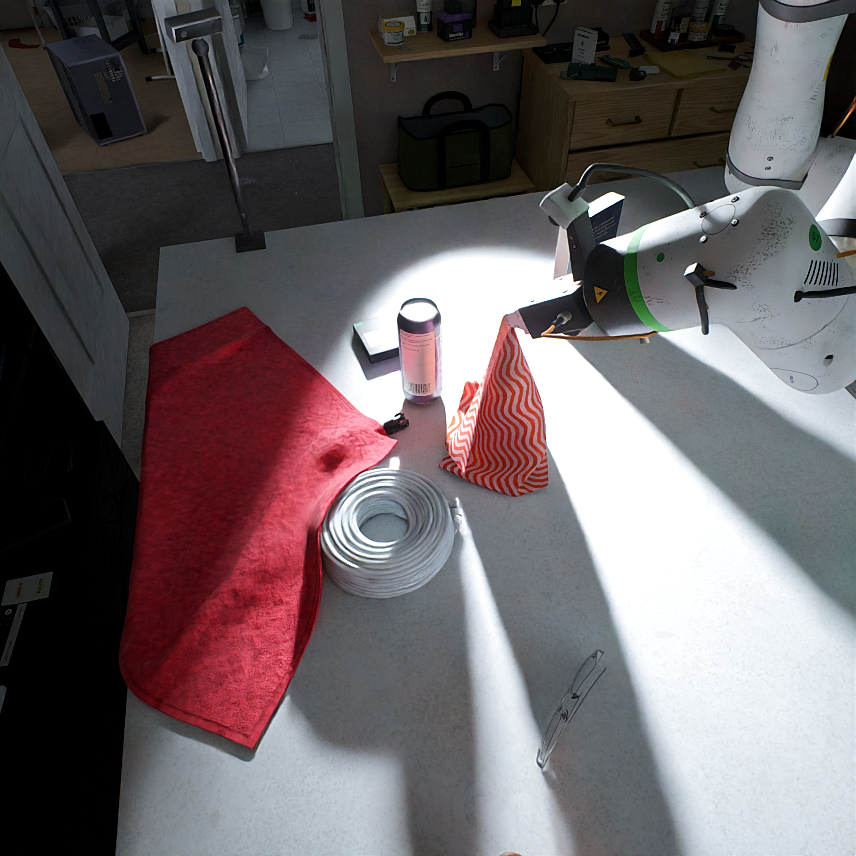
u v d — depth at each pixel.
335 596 0.788
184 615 0.771
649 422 0.972
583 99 1.881
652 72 1.956
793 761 0.652
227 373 1.062
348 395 1.026
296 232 1.366
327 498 0.816
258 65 4.303
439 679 0.716
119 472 1.675
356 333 1.107
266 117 3.929
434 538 0.775
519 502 0.877
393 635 0.752
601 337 0.619
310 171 3.430
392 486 0.830
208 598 0.770
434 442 0.954
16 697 1.156
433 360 0.939
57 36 5.102
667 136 2.071
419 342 0.905
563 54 2.079
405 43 1.926
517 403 0.846
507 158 2.156
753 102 0.906
